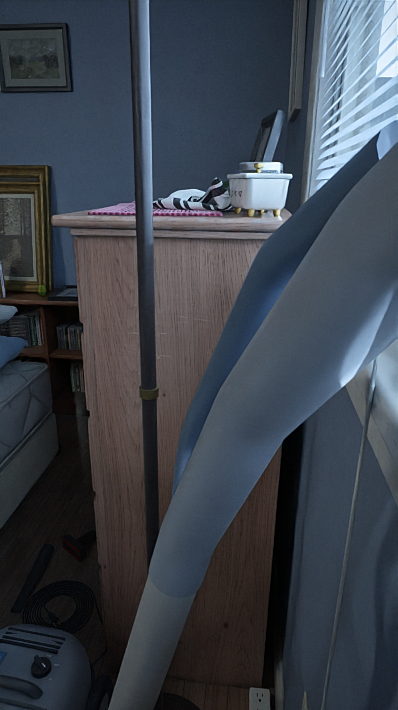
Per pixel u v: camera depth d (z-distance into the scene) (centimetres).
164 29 217.0
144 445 77.9
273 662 127.7
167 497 103.4
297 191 148.6
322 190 19.1
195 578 33.4
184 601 34.4
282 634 122.2
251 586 109.1
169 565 32.8
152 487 80.4
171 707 114.6
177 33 216.9
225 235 81.9
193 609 113.7
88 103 231.6
